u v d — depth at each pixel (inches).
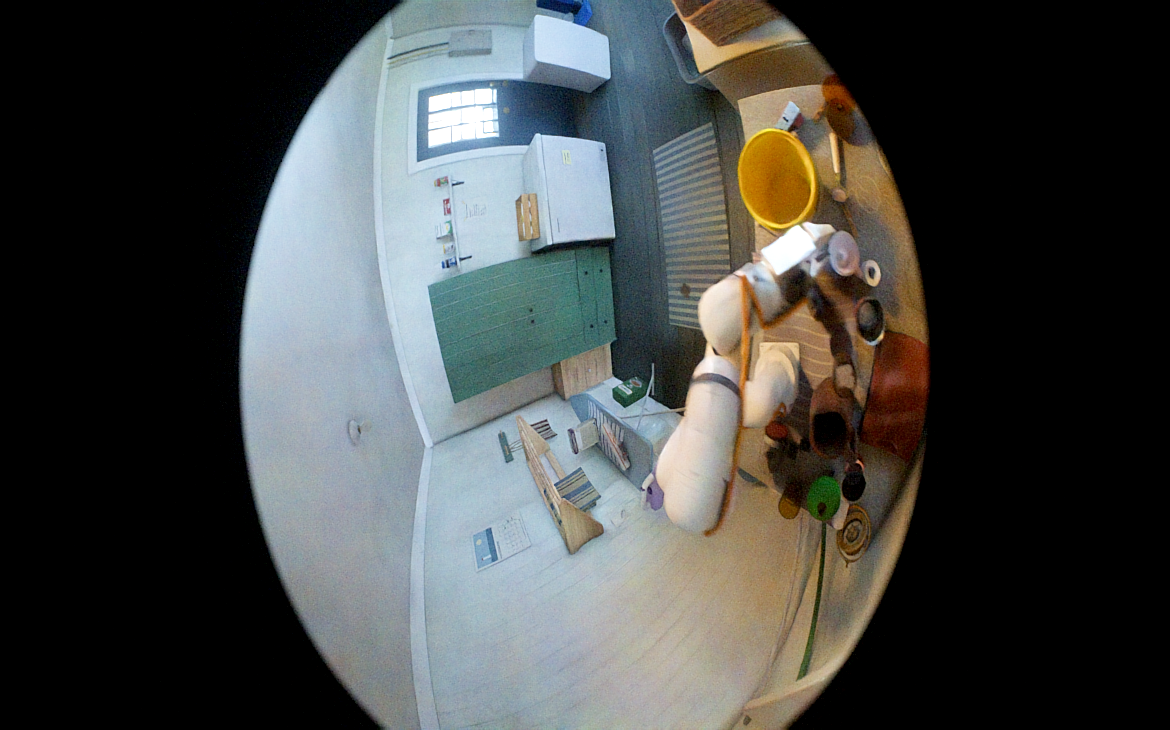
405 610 26.86
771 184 14.40
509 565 43.94
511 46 57.14
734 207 43.86
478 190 75.42
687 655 23.42
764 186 14.51
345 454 26.98
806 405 16.75
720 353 12.69
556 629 31.74
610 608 34.40
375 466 38.26
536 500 60.64
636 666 24.25
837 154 6.49
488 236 83.01
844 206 8.17
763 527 38.04
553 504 50.00
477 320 73.21
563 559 44.93
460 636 28.39
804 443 16.99
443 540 48.52
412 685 14.93
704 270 58.24
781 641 16.98
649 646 26.78
